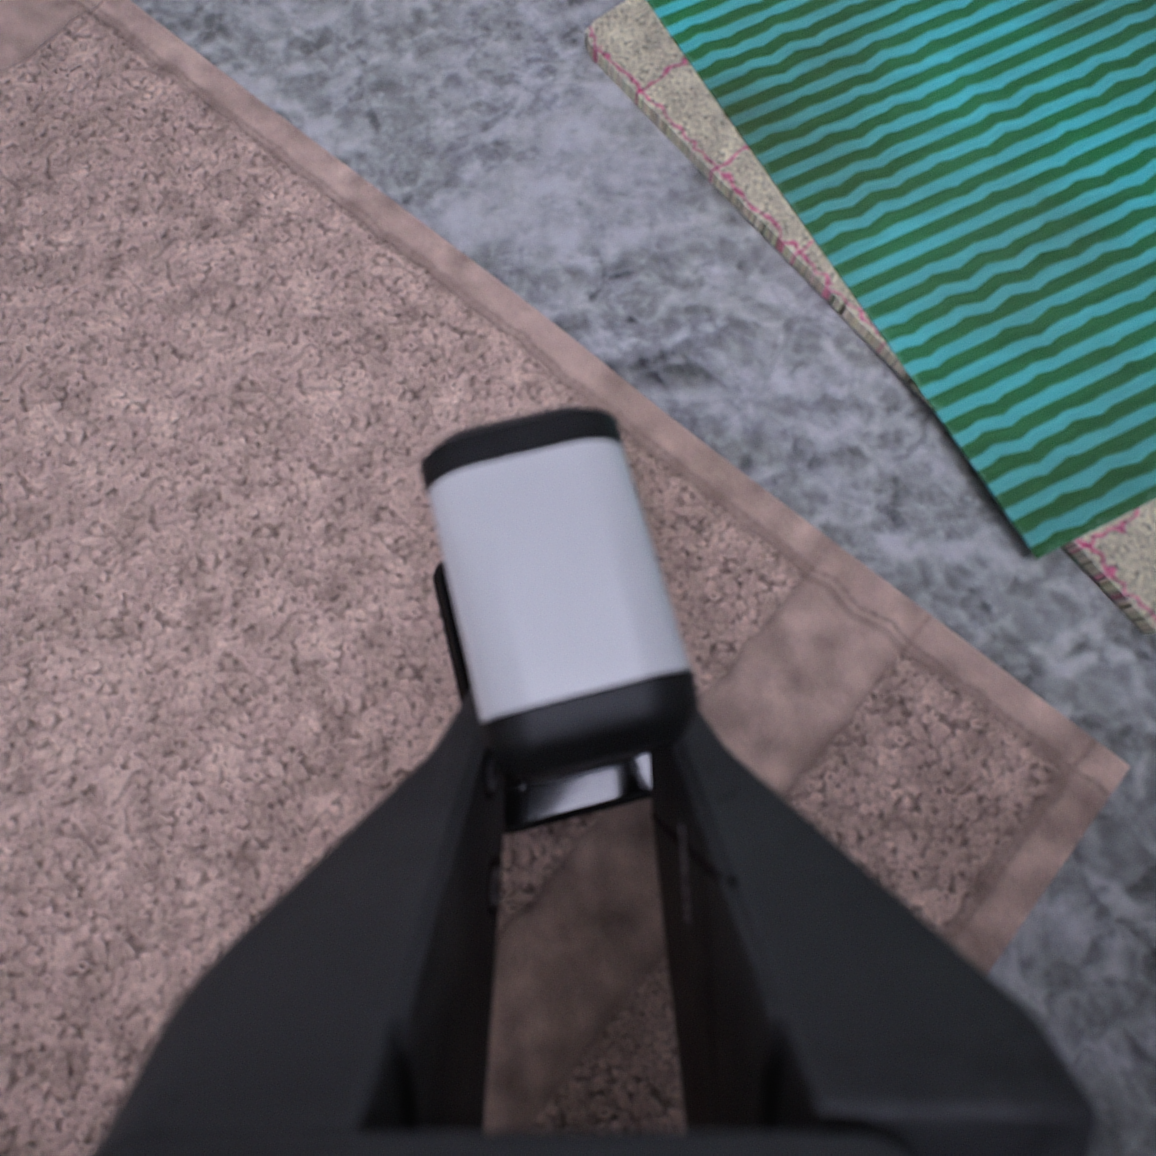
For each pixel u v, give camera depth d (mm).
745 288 211
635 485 192
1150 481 189
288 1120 59
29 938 167
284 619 184
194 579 187
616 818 172
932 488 195
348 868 85
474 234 216
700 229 216
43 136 221
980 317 201
